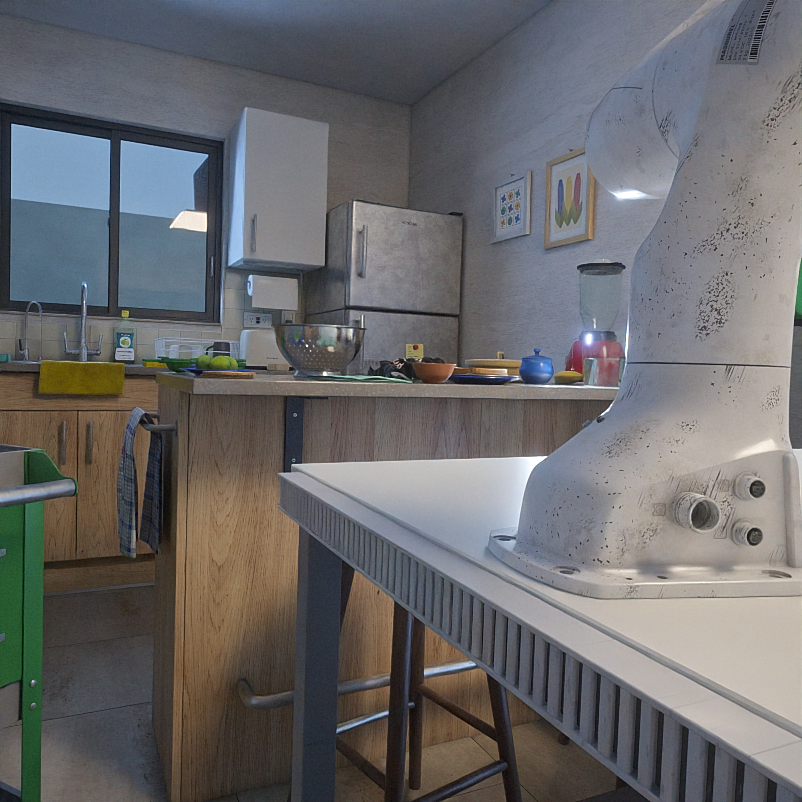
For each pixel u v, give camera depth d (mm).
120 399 2656
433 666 1556
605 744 308
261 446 1449
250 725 1473
